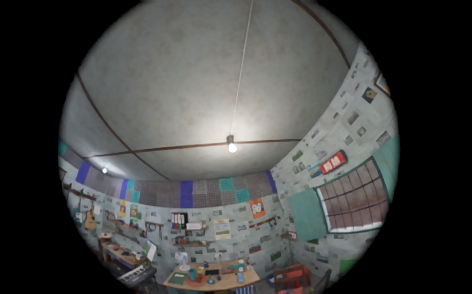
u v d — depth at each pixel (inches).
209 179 70.22
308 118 28.66
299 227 29.51
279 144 42.72
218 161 46.24
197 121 23.90
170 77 12.43
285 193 56.98
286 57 11.00
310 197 32.55
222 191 65.29
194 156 38.58
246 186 69.66
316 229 21.39
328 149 25.94
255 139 35.73
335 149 22.13
